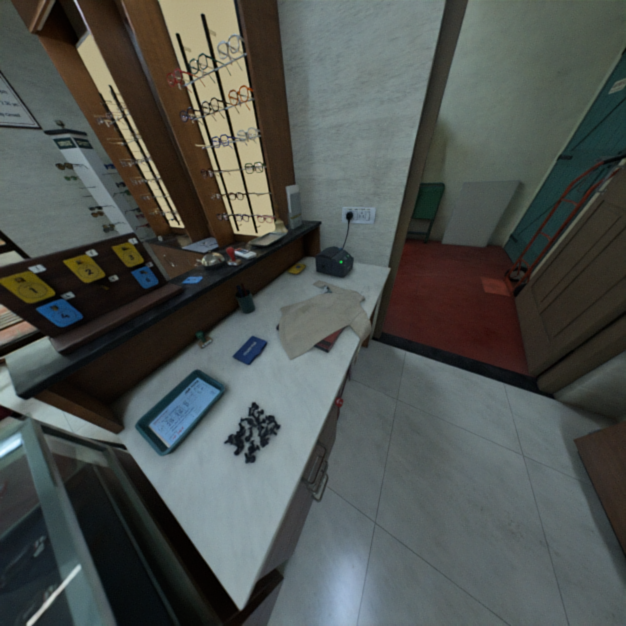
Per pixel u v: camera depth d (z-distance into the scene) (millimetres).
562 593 631
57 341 390
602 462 762
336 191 1042
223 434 446
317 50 763
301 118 926
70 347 379
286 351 629
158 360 618
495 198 2558
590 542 706
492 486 844
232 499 355
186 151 1162
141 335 556
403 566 698
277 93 853
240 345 672
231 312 836
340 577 690
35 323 374
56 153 1695
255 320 778
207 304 723
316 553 738
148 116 1248
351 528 781
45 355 381
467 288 2064
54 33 1234
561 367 1059
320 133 922
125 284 480
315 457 575
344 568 705
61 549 242
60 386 401
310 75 818
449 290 2062
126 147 1566
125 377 548
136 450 434
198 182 1268
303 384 531
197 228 1711
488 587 651
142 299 501
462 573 676
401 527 772
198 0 824
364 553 728
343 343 639
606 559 675
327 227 1195
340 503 841
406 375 1305
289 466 388
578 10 1684
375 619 622
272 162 932
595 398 991
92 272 412
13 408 1352
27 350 398
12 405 1372
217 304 764
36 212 1684
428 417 1086
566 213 1757
